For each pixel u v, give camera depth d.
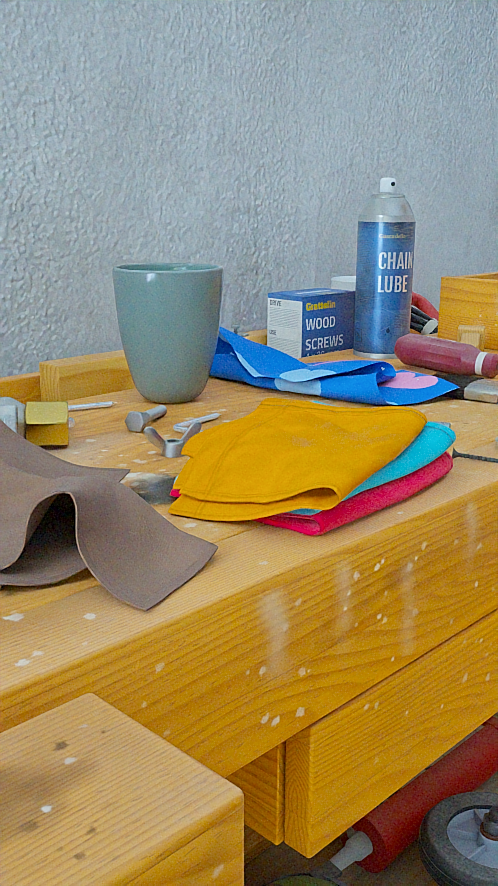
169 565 0.372
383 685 0.455
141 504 0.400
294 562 0.383
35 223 0.815
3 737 0.258
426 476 0.471
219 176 0.964
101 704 0.275
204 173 0.949
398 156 1.181
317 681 0.408
